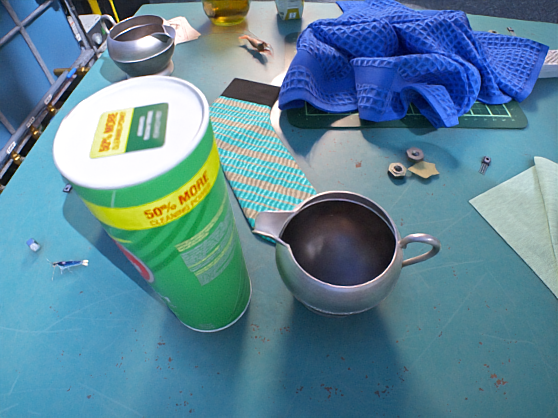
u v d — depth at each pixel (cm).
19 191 35.0
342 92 42.1
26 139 128.6
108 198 12.5
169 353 25.2
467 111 39.3
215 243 17.9
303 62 37.1
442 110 35.7
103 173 12.5
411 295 27.5
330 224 28.7
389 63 36.0
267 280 28.7
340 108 40.0
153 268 17.2
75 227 32.1
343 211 27.9
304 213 27.2
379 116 37.3
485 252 29.5
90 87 45.9
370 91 37.4
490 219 31.4
